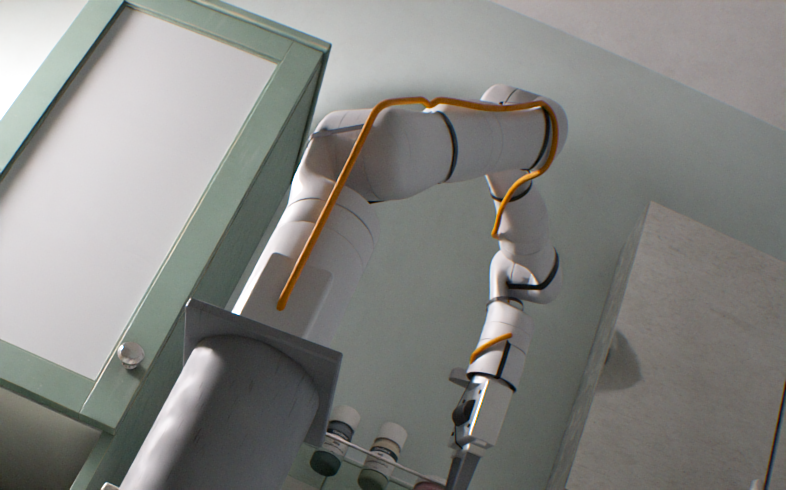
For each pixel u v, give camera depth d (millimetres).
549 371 2248
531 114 1583
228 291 2205
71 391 1759
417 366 2230
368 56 2587
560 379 2241
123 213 1922
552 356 2264
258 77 2079
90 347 1805
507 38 2653
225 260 2028
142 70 2066
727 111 2614
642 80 2632
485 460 2150
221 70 2080
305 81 2072
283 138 2073
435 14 2668
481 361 1884
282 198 2371
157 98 2039
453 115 1422
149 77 2060
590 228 2416
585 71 2627
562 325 2299
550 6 2646
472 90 2566
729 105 2624
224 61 2090
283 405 1148
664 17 2536
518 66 2614
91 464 1731
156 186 1951
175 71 2071
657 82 2634
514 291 1926
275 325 1192
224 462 1105
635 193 2471
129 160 1972
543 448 2170
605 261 2380
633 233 2308
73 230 1900
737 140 2575
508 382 1928
